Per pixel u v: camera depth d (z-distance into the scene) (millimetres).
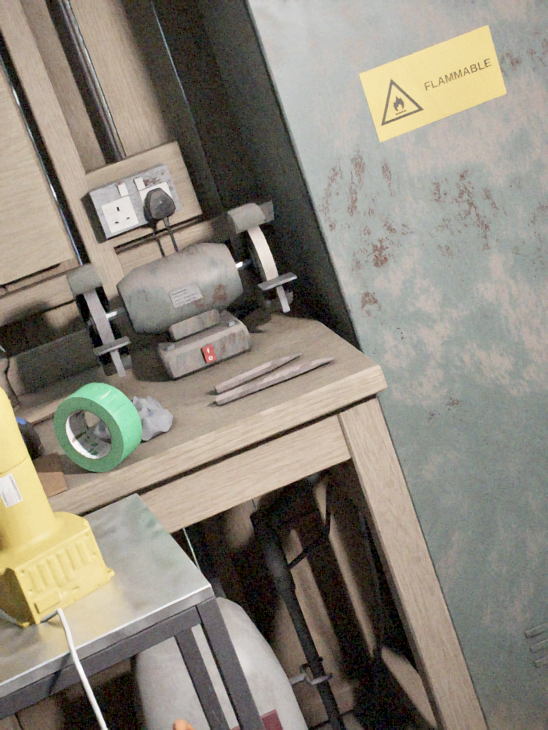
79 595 1676
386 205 2215
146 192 2487
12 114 2432
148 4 2503
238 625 2362
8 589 1652
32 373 2536
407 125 2194
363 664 2891
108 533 1846
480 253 2270
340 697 2846
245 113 2425
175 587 1618
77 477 2004
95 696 2770
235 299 2350
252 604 2804
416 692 2530
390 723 2807
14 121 2436
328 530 2422
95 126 2527
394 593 2182
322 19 2128
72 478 2007
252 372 2156
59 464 2070
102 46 2500
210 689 2020
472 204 2248
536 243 2288
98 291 2395
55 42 2480
